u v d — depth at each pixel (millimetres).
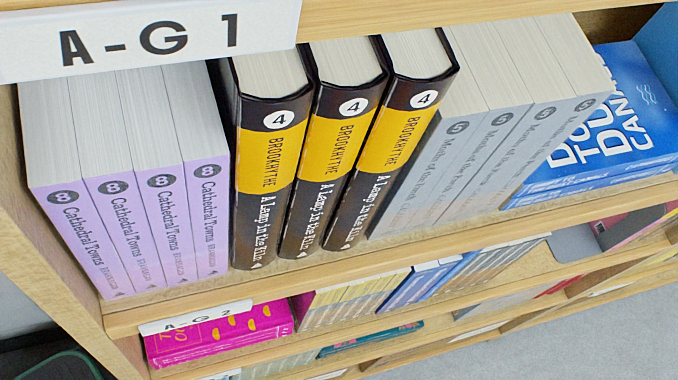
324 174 353
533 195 536
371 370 1501
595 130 550
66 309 367
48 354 1462
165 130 298
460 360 1661
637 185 598
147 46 171
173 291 460
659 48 599
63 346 1477
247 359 777
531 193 533
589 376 1714
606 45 606
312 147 325
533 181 510
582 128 548
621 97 576
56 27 154
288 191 368
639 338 1801
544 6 221
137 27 163
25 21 149
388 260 507
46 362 1120
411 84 288
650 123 568
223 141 301
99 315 432
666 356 1791
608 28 697
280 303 755
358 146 341
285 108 272
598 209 575
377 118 320
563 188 546
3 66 160
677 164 594
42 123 286
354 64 289
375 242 512
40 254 286
